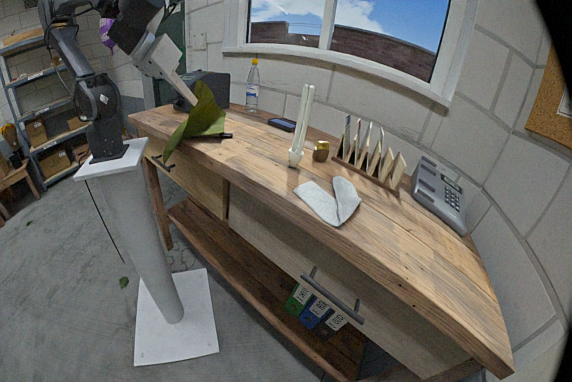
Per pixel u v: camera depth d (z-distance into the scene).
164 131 0.534
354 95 0.515
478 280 0.155
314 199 0.294
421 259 0.204
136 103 1.972
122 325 0.892
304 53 0.560
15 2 0.722
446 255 0.206
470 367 0.112
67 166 2.025
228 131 0.542
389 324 0.235
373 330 0.267
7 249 1.083
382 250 0.220
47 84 1.565
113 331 0.857
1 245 1.096
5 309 0.721
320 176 0.368
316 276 0.336
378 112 0.476
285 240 0.364
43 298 0.881
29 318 0.754
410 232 0.251
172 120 0.632
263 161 0.397
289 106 0.730
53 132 1.909
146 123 0.613
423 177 0.352
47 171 1.801
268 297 0.798
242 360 0.828
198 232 1.073
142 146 0.425
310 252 0.326
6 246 1.103
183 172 0.577
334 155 0.446
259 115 0.738
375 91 0.454
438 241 0.233
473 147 0.255
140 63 0.266
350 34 2.314
